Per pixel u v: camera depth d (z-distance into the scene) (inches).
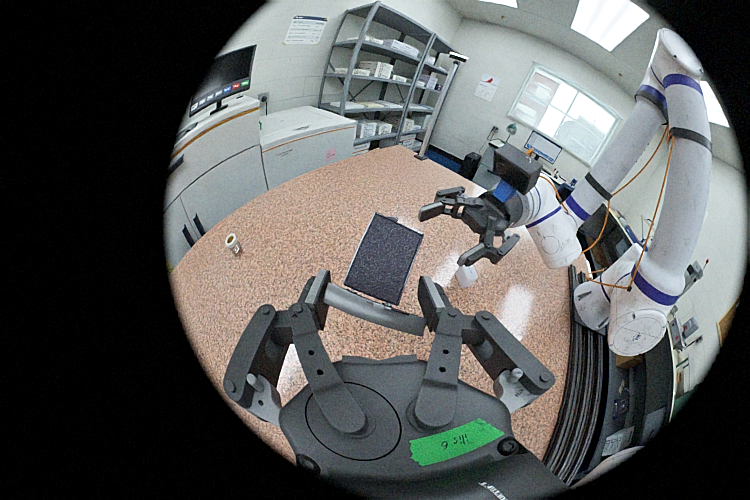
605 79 56.95
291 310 2.11
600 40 29.60
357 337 10.59
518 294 19.72
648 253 9.03
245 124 10.48
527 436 6.69
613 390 23.45
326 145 30.75
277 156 20.34
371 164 29.08
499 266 22.18
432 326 3.84
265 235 11.84
